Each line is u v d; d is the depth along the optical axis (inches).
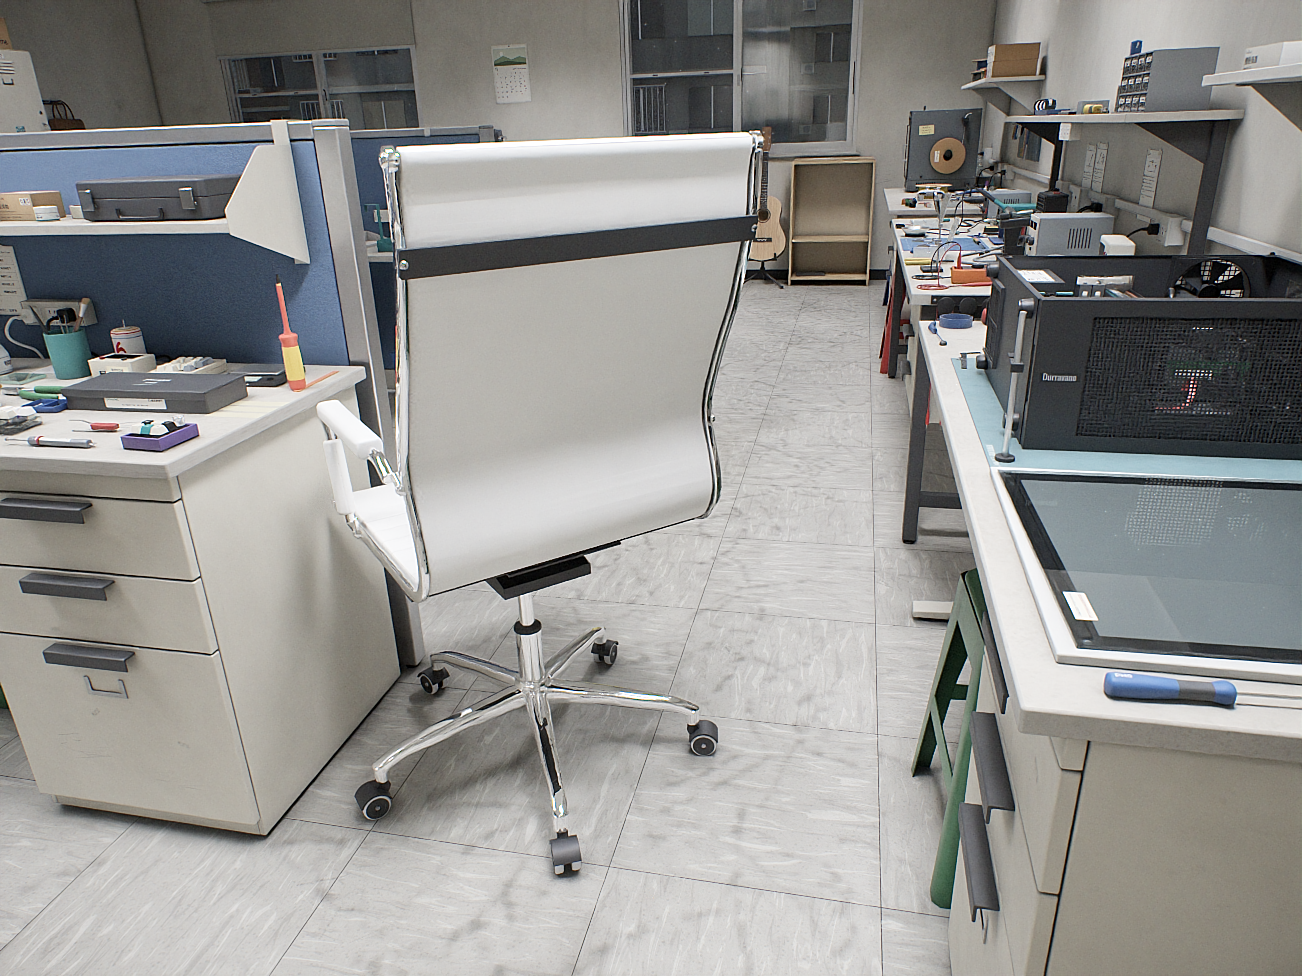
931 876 58.71
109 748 62.49
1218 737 26.32
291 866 61.40
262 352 74.26
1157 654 29.14
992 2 245.22
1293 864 28.19
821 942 54.27
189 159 69.25
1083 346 45.72
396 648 80.71
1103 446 47.35
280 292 62.78
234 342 74.50
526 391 50.50
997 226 137.70
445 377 46.85
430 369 45.97
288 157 66.67
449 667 83.71
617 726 74.59
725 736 72.89
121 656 57.89
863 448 135.82
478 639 88.18
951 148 211.32
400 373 44.92
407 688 80.75
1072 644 29.86
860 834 62.38
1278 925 29.13
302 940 55.68
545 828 63.94
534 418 52.13
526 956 54.05
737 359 190.08
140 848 63.45
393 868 60.92
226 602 57.94
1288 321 43.28
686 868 60.05
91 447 54.35
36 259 75.78
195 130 68.16
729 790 66.95
